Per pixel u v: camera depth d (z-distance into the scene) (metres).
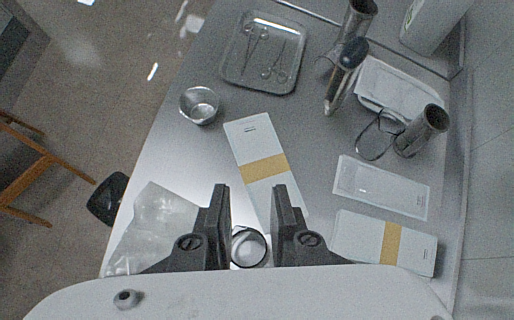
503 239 0.430
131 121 1.193
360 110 0.576
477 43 0.611
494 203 0.470
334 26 0.582
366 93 0.562
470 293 0.481
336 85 0.409
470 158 0.569
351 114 0.569
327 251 0.088
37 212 1.032
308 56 0.553
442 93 0.660
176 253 0.073
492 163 0.494
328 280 0.056
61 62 1.099
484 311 0.434
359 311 0.051
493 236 0.456
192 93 0.443
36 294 1.004
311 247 0.088
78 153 1.106
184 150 0.461
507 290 0.397
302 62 0.547
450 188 0.587
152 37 1.248
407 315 0.053
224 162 0.482
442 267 0.553
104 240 1.119
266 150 0.491
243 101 0.501
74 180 1.093
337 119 0.557
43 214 1.040
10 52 0.929
